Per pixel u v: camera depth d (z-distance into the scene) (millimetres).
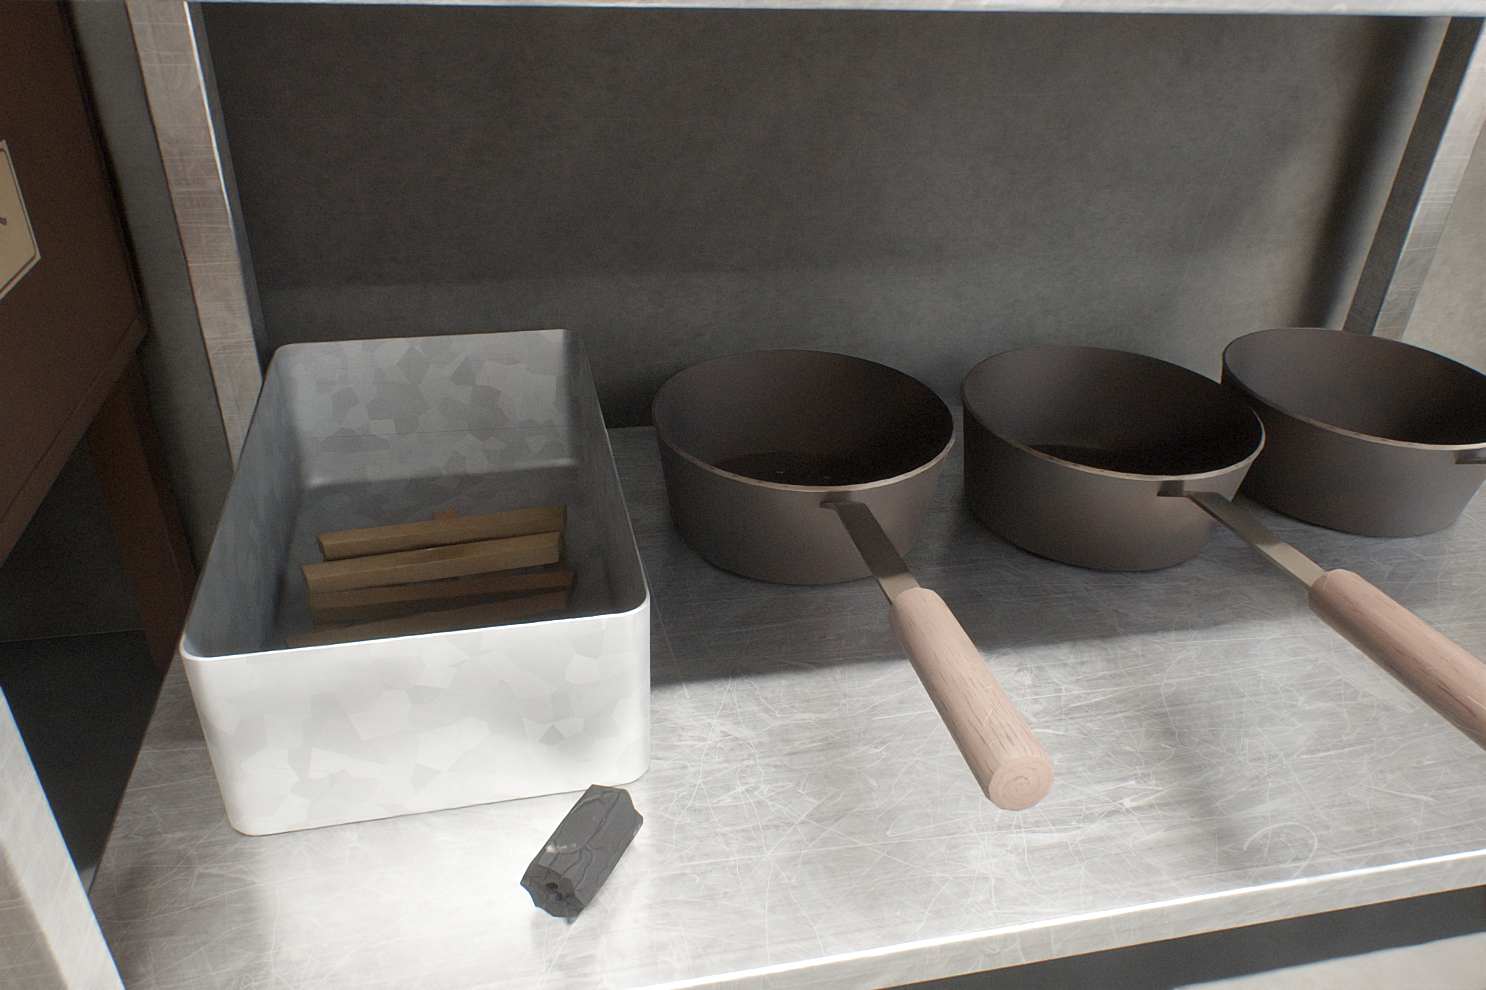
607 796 550
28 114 658
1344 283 1089
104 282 762
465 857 556
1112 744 644
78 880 435
